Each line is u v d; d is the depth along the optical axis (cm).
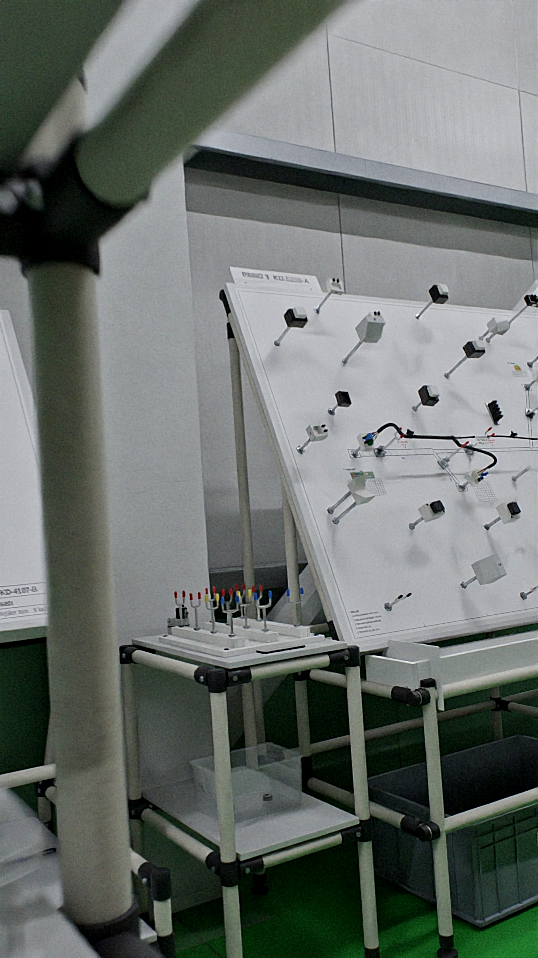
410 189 316.1
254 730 202.4
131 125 25.2
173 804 178.5
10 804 214.8
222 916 190.4
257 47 20.4
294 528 205.1
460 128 333.8
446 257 324.9
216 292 270.5
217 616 254.4
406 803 193.8
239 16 19.8
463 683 173.8
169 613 198.0
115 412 194.5
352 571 190.4
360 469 207.4
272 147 266.4
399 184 294.3
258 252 280.0
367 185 305.9
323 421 209.8
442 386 238.3
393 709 281.1
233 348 225.0
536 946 169.0
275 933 181.1
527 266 348.7
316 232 293.1
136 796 185.8
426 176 300.4
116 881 33.0
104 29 24.3
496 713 266.0
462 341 253.5
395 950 171.0
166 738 195.4
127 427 195.8
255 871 151.4
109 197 29.1
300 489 195.5
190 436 204.1
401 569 197.3
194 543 202.7
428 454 221.5
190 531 202.3
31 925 31.0
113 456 193.5
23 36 24.4
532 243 351.3
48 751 188.9
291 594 204.1
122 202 29.5
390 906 189.8
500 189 320.1
